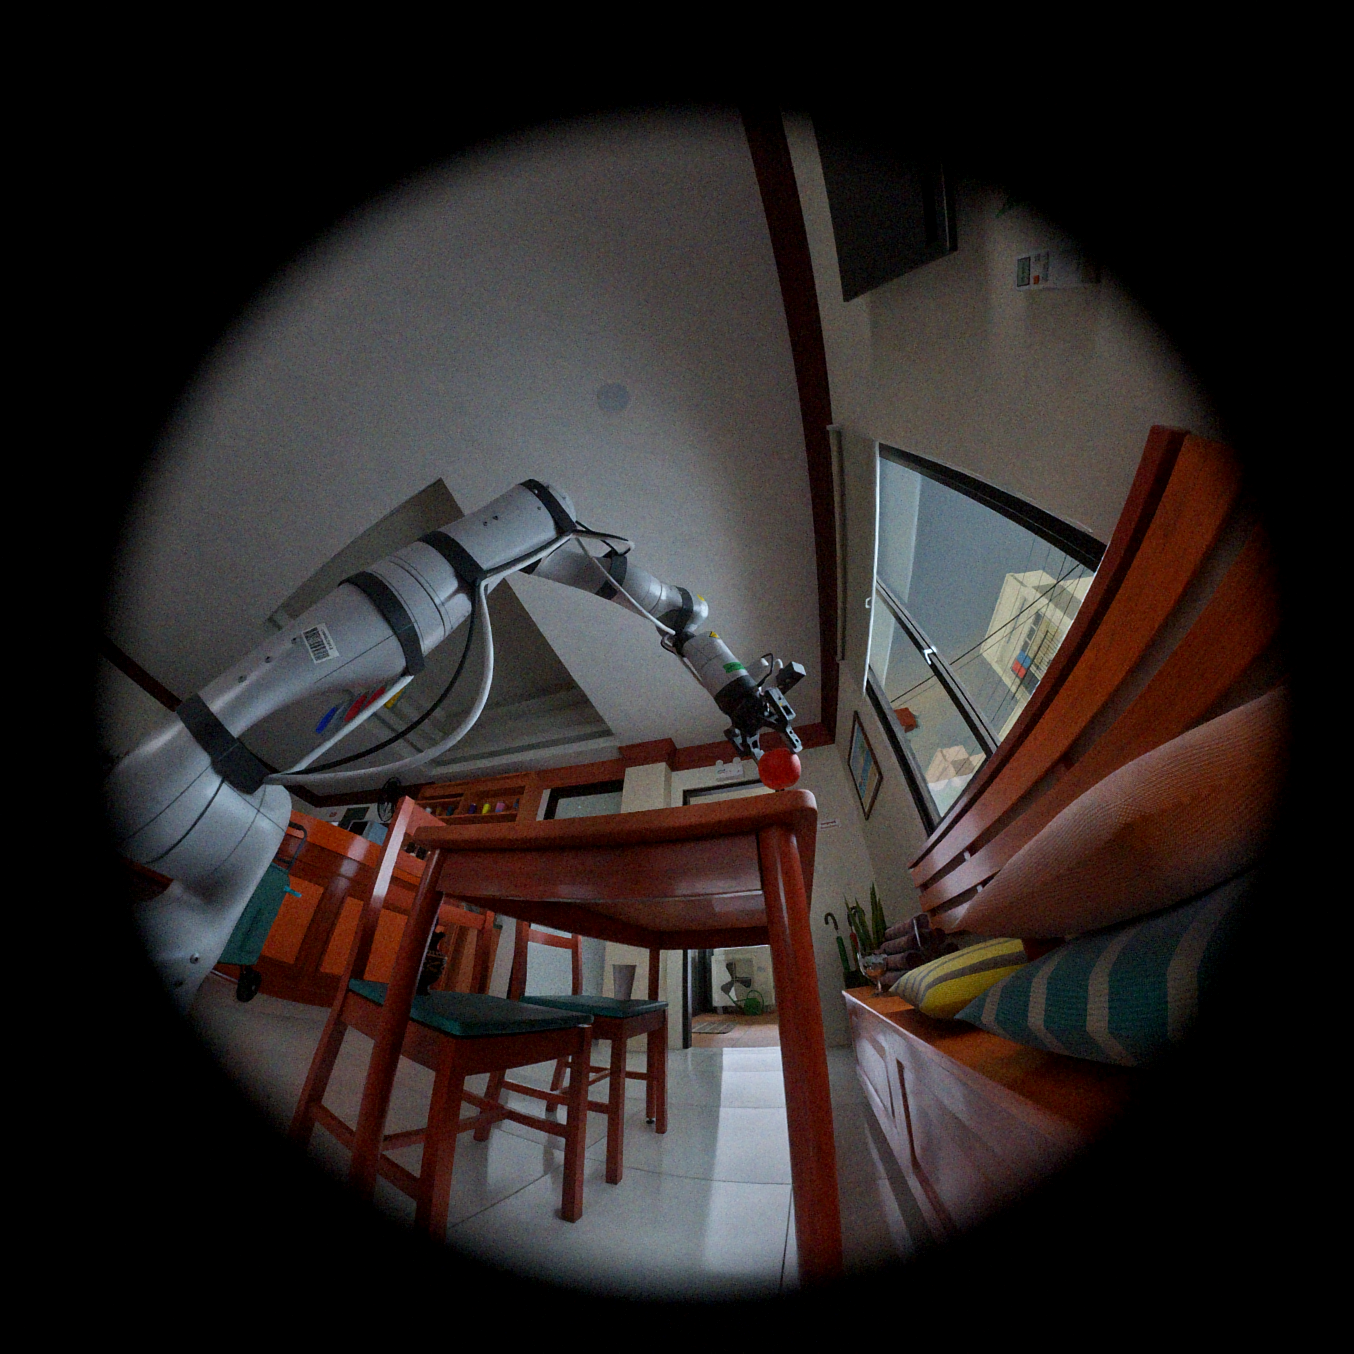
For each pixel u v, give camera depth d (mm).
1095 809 129
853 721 2284
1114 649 356
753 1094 1041
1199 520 189
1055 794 523
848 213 460
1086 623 397
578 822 435
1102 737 400
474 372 1233
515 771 4009
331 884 1563
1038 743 565
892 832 1804
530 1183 420
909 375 688
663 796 3132
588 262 942
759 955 3957
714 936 1218
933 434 704
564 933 2683
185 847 93
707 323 1163
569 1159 414
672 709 3157
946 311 462
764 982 3711
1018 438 456
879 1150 521
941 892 1102
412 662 245
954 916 994
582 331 1164
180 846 91
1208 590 216
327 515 1628
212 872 107
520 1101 846
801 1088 212
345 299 826
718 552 2060
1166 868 89
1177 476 197
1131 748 343
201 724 108
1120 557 308
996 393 457
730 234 875
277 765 4282
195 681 2661
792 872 353
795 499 1803
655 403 1434
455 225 730
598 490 1757
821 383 1218
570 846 460
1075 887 144
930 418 688
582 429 1508
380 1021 314
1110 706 410
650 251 926
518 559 308
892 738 1692
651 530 1948
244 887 120
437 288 913
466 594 277
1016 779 650
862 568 1495
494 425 1441
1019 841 645
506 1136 597
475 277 915
